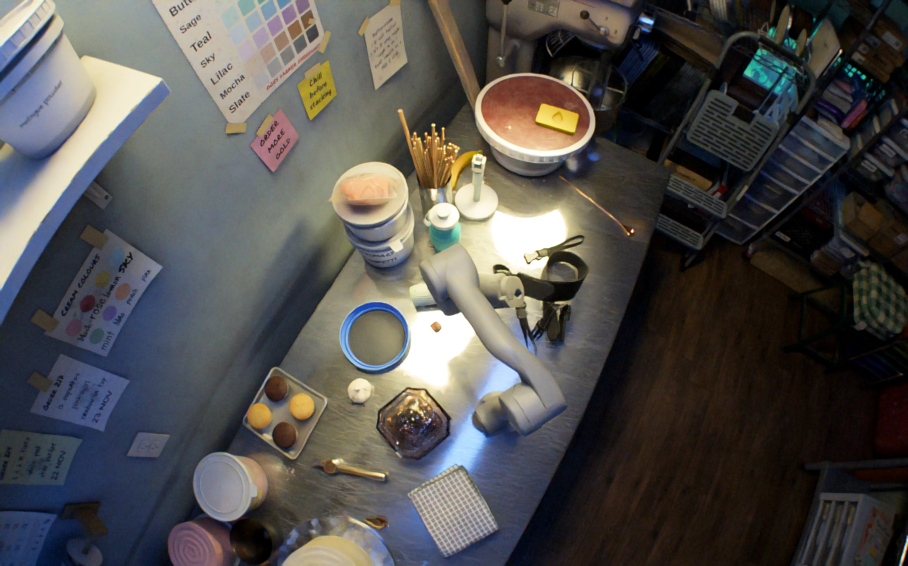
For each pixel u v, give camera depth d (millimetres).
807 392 1750
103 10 307
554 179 1199
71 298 440
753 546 1441
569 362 977
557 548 1535
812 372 1794
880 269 1322
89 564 468
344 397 949
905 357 1293
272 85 657
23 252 206
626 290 1051
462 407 938
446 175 941
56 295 413
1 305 196
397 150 1260
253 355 1012
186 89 495
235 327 889
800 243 1779
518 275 975
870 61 913
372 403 943
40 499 425
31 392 396
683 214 2055
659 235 2163
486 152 1243
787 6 967
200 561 680
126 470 654
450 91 1398
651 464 1671
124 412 616
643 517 1569
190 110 522
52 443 447
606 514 1589
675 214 2221
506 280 752
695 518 1543
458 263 560
